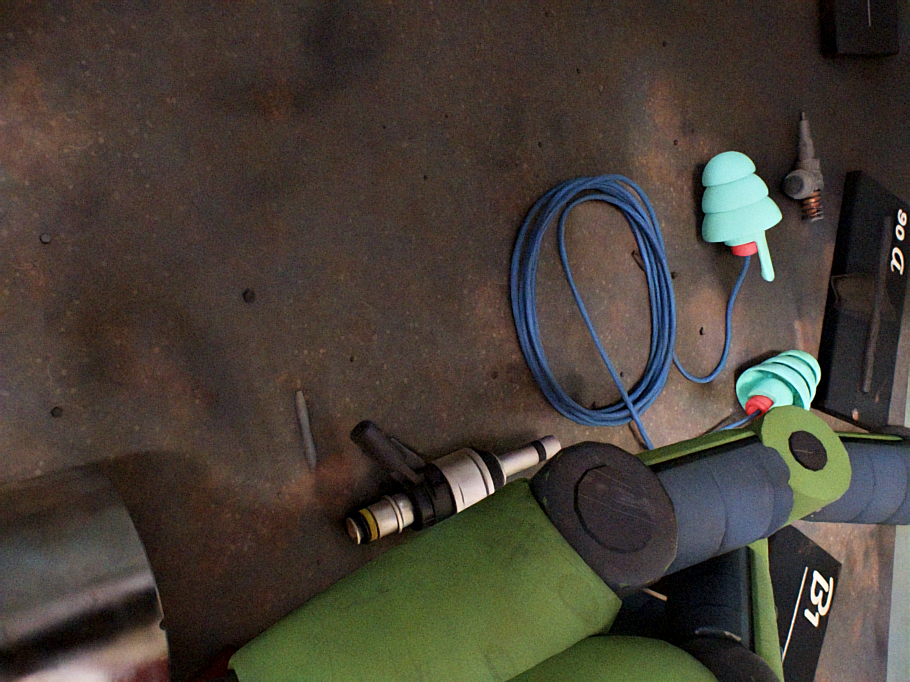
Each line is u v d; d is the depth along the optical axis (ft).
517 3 0.977
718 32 1.209
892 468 0.475
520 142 0.981
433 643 0.299
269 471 0.789
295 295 0.805
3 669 0.489
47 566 0.517
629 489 0.388
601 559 0.366
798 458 0.448
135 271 0.715
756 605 0.418
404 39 0.882
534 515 0.362
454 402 0.922
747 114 1.253
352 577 0.335
